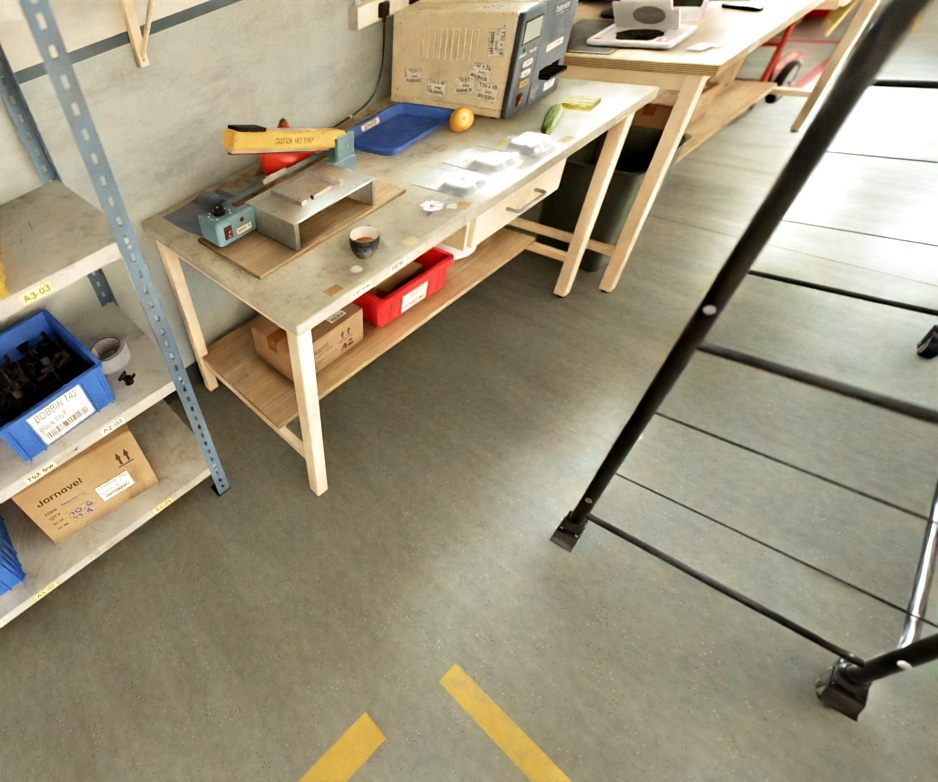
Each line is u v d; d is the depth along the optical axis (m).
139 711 1.192
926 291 1.584
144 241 1.492
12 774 1.153
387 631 1.208
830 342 1.524
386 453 1.562
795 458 1.303
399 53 1.561
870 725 0.934
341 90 1.640
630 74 1.462
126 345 1.282
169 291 1.641
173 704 1.188
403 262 1.065
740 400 1.449
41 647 1.348
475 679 1.105
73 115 0.771
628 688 1.042
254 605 1.314
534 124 1.362
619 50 1.484
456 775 0.999
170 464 1.508
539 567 1.241
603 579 1.194
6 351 1.285
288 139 1.171
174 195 1.473
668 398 1.500
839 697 0.927
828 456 1.290
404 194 1.236
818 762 0.914
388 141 1.471
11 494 1.082
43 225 1.046
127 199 1.393
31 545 1.403
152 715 1.181
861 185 1.997
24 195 1.197
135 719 1.182
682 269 1.868
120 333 1.378
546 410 1.556
